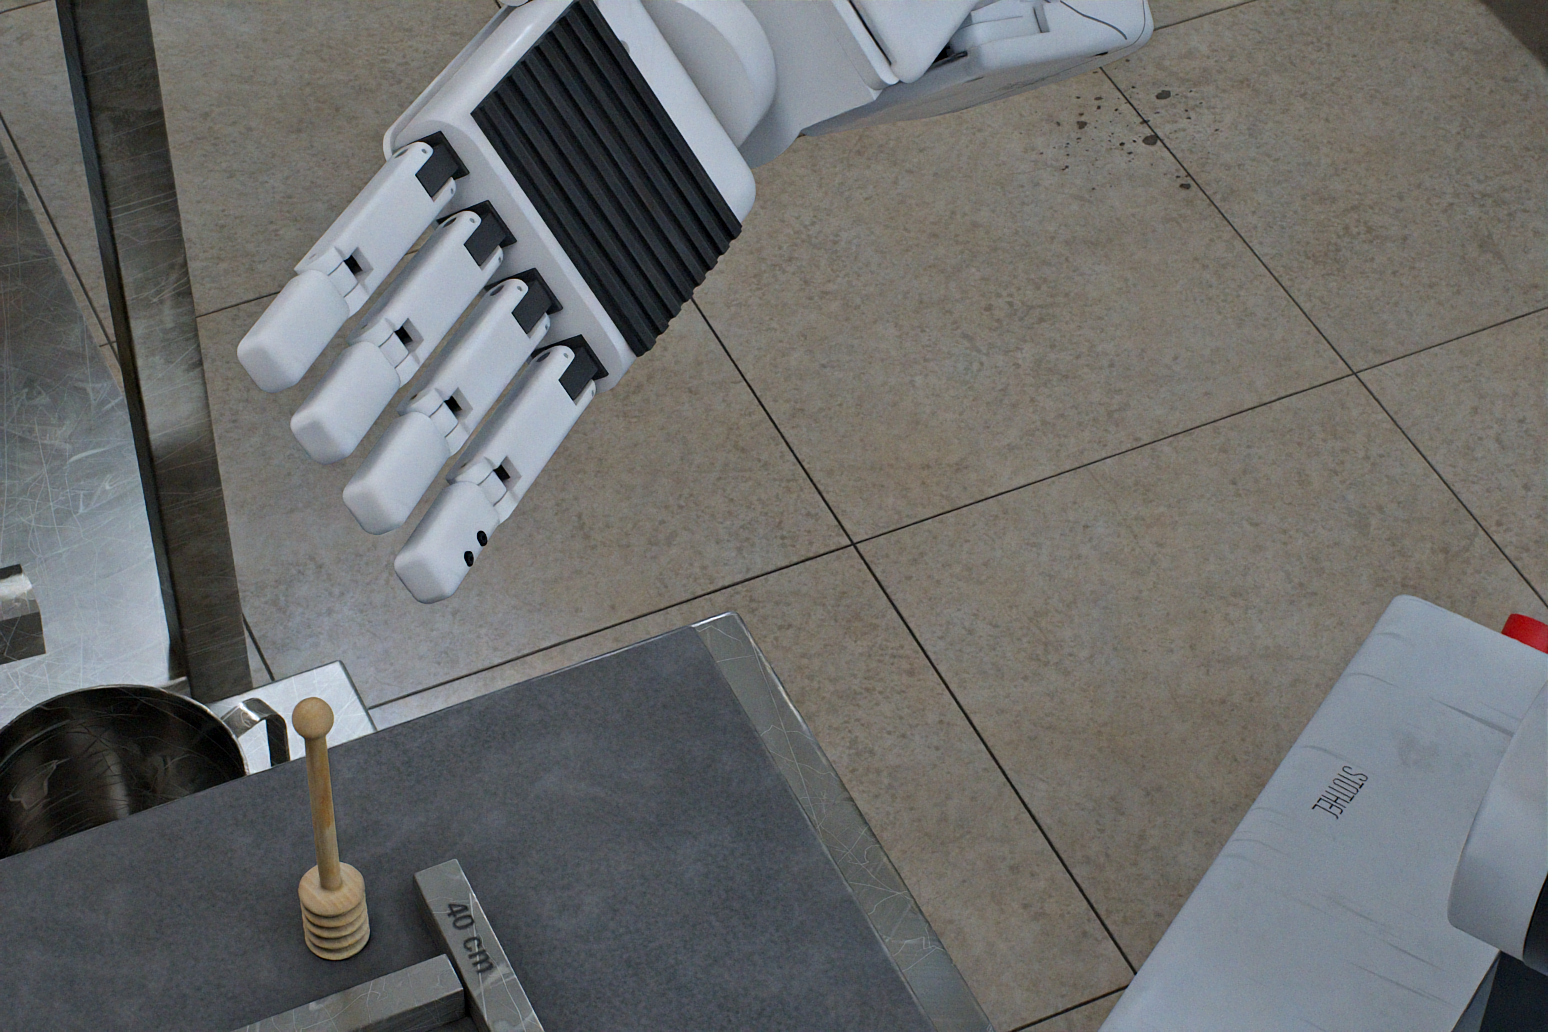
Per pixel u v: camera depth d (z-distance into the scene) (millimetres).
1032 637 2408
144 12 1752
